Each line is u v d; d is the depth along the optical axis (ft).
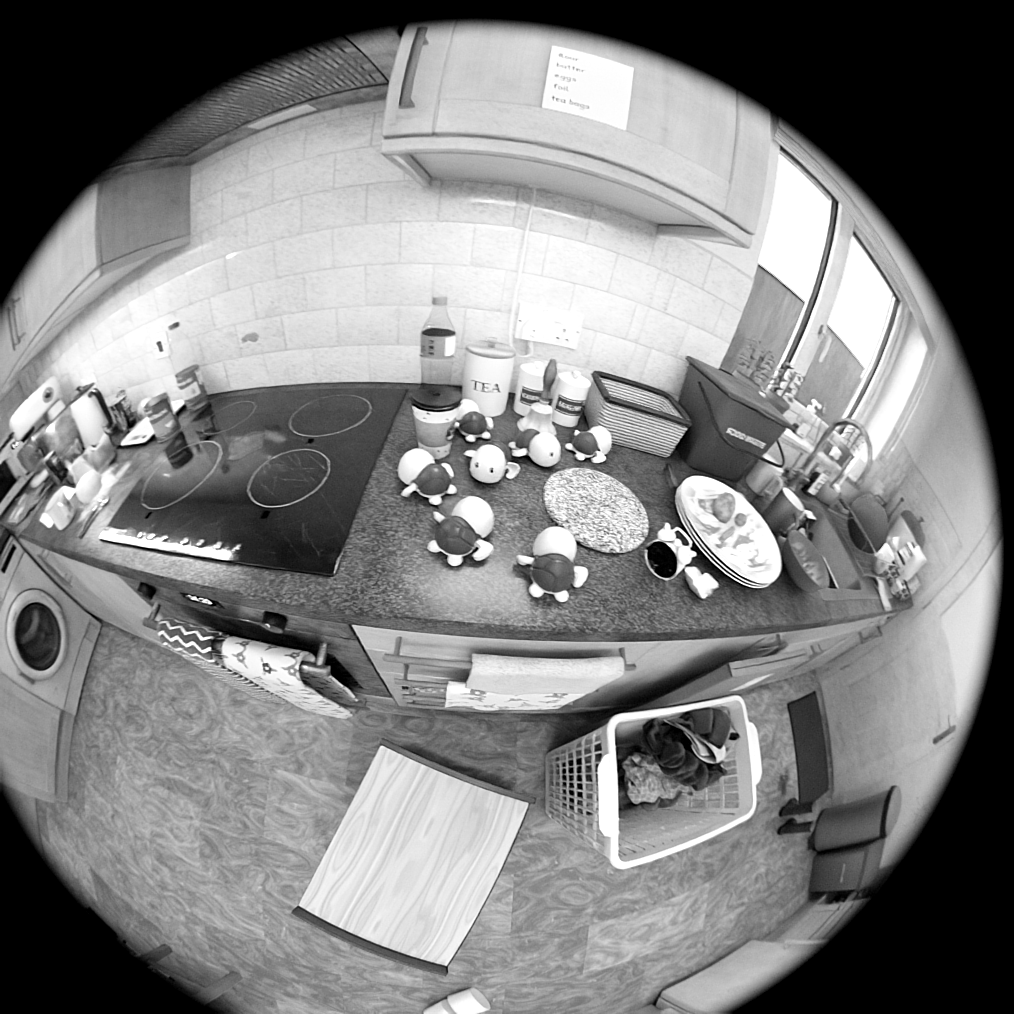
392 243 1.482
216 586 1.155
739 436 1.763
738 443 1.817
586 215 1.247
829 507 2.291
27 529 0.984
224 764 2.694
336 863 1.728
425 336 1.660
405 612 1.211
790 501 1.590
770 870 1.694
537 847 2.645
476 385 1.960
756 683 1.865
